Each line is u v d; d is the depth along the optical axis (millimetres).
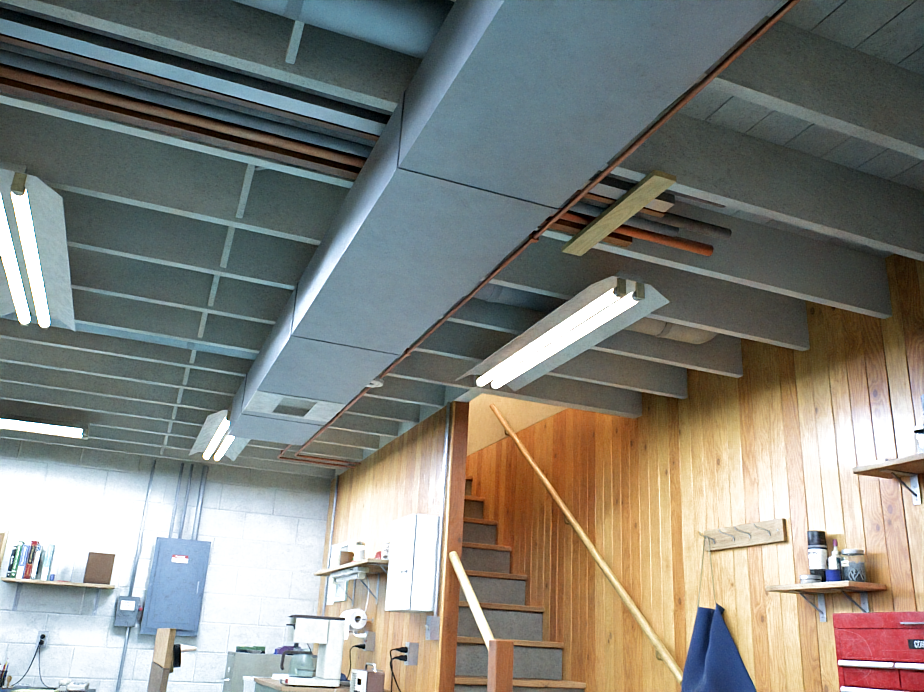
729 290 3325
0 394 4796
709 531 3749
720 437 3822
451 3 1845
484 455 6383
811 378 3362
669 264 2740
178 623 5917
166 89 2001
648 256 2693
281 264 3072
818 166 2512
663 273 3221
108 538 6002
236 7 1909
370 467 5679
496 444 6209
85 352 4267
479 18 1484
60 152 2476
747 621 3455
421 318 2719
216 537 6285
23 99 2071
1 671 5408
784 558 3325
